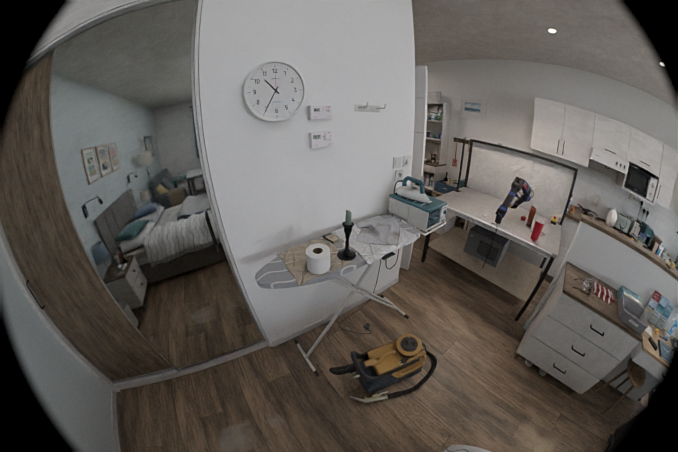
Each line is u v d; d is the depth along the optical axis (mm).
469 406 904
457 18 1191
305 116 982
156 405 743
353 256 1046
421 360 1093
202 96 670
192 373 1098
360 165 1299
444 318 1645
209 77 649
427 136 3302
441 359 1292
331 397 1097
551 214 1565
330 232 1268
